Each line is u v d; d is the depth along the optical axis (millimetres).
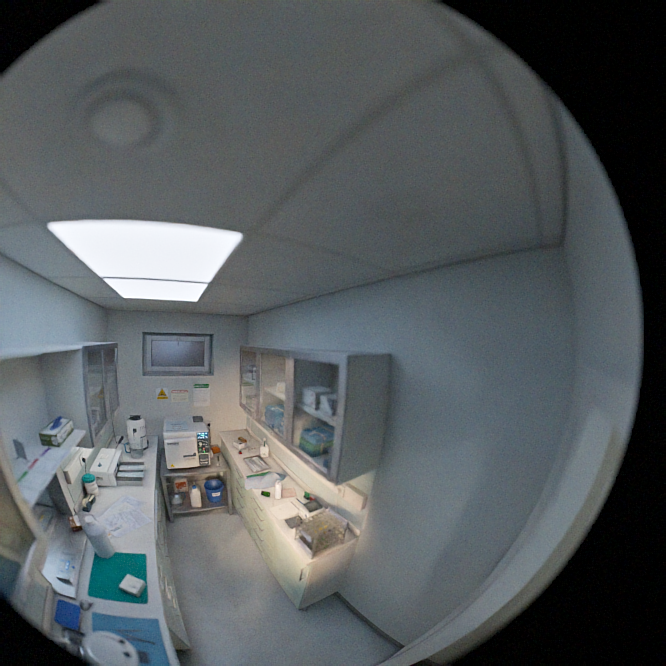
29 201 257
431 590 390
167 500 1834
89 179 285
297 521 1000
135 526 920
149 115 178
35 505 1117
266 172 357
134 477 1405
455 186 285
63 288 1077
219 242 689
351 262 836
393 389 959
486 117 99
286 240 669
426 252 635
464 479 542
